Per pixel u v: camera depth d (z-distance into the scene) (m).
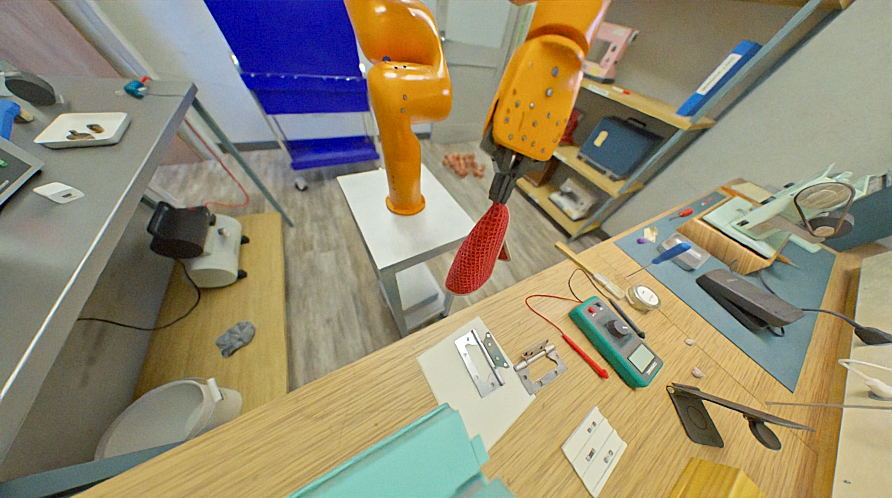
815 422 0.369
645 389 0.358
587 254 0.555
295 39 1.110
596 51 1.567
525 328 0.394
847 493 0.259
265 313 0.978
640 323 0.442
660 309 0.475
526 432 0.295
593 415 0.315
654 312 0.467
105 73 1.265
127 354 0.789
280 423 0.262
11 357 0.262
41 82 0.586
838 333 0.516
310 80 1.268
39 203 0.399
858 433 0.303
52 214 0.389
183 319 0.911
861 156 0.884
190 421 0.721
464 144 2.861
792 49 0.928
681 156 1.350
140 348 0.834
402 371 0.319
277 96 1.257
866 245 0.863
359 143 2.029
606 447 0.293
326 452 0.253
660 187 1.488
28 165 0.424
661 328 0.443
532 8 3.320
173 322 0.884
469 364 0.334
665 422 0.331
